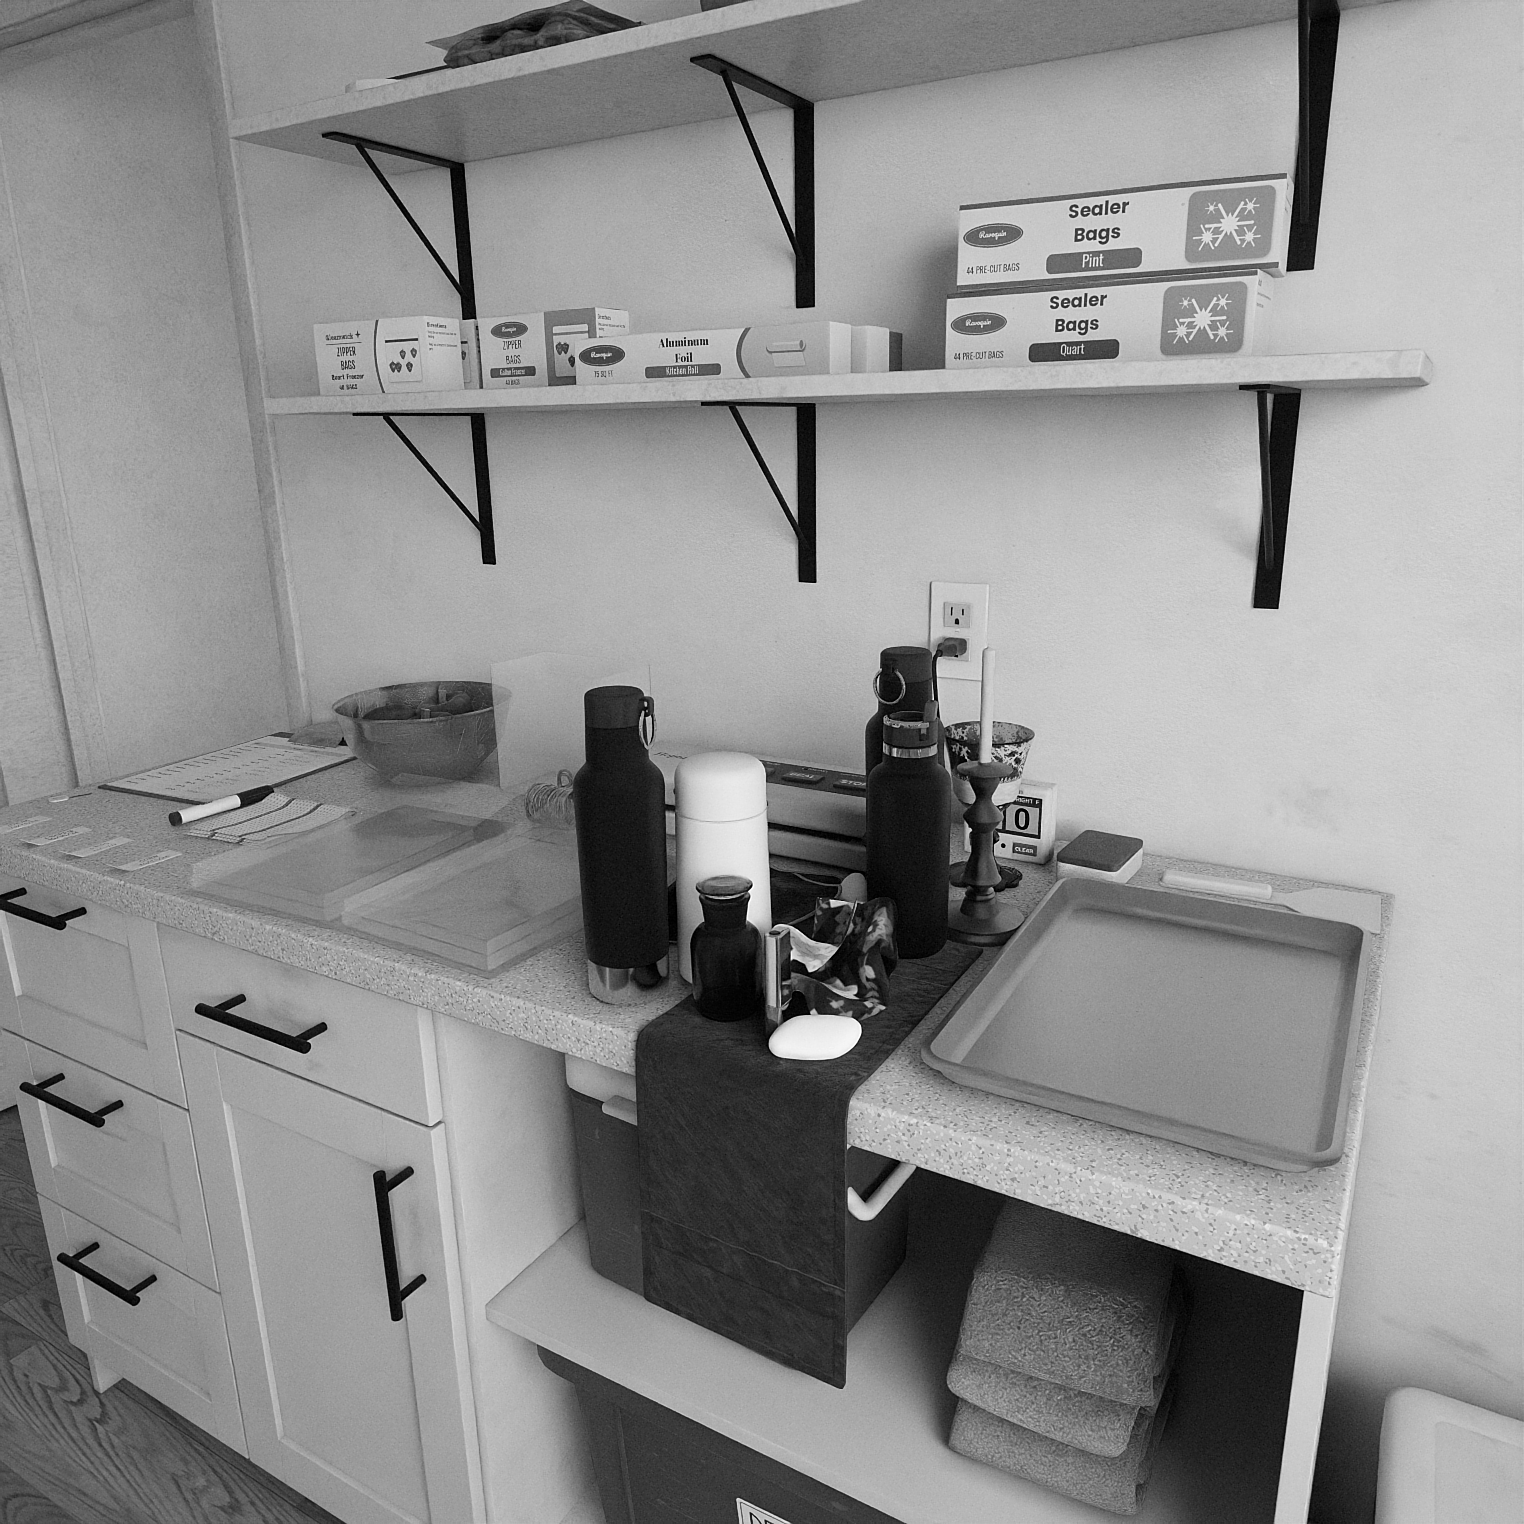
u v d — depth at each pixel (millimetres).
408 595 1798
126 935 1325
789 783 1302
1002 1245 1045
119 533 2634
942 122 1222
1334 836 1198
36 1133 1574
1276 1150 719
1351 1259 1298
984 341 1132
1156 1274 1009
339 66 1613
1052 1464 974
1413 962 1189
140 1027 1376
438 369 1434
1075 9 1010
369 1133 1177
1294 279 1095
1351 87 1037
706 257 1400
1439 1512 1069
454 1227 1169
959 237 1114
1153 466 1200
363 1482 1371
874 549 1381
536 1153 1253
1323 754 1184
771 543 1450
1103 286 1062
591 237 1474
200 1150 1359
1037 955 1039
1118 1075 848
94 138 2483
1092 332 1076
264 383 1833
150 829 1422
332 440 1800
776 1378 1108
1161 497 1203
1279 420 1127
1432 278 1041
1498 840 1123
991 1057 875
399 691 1691
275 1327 1387
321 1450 1404
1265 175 987
